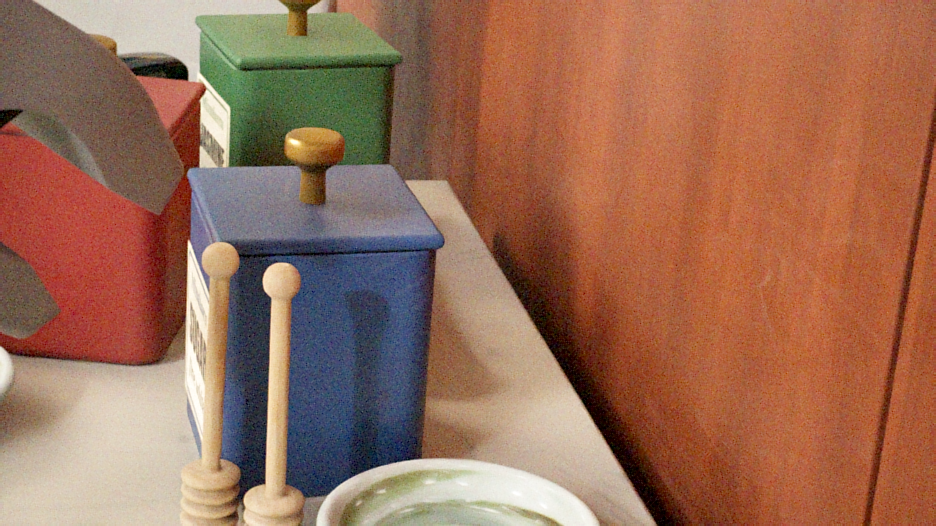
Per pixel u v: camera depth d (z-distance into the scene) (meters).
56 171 0.760
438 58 1.203
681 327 0.753
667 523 0.772
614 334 0.839
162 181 0.561
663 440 0.776
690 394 0.743
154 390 0.773
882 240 0.575
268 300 0.660
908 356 0.560
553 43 0.933
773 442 0.661
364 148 0.903
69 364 0.790
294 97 0.881
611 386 0.845
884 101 0.573
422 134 1.255
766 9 0.663
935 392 0.544
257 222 0.668
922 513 0.553
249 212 0.676
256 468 0.684
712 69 0.716
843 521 0.605
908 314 0.560
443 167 1.192
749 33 0.679
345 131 0.897
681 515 0.755
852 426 0.597
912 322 0.558
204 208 0.680
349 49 0.893
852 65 0.595
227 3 1.083
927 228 0.548
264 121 0.880
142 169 0.552
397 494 0.674
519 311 0.879
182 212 0.801
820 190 0.619
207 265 0.626
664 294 0.772
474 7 1.099
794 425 0.642
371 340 0.677
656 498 0.785
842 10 0.602
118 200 0.763
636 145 0.806
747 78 0.681
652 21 0.784
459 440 0.751
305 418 0.681
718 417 0.713
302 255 0.659
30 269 0.539
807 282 0.630
